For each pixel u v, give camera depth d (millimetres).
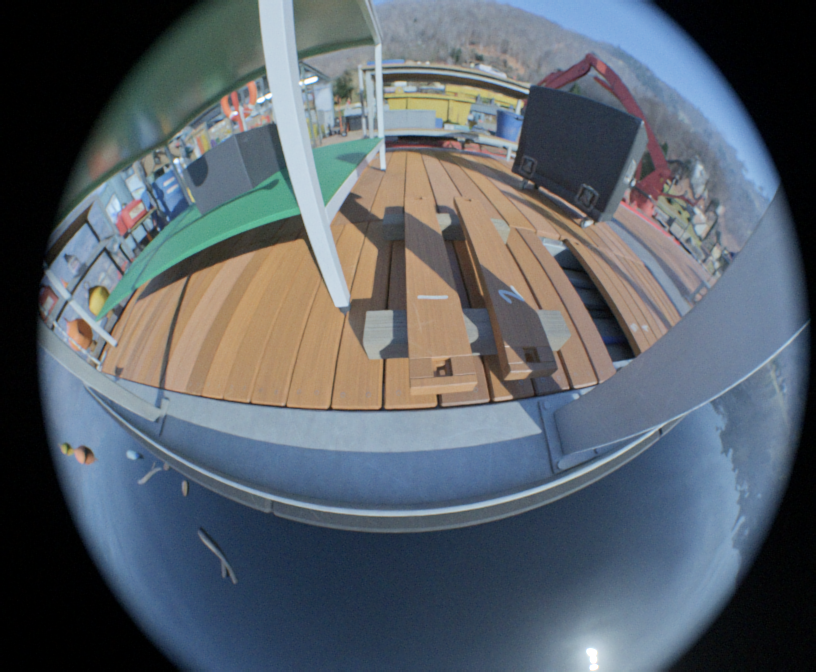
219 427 267
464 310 363
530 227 719
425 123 1239
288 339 388
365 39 387
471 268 526
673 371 101
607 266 644
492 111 2482
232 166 323
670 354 106
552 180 820
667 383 108
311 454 274
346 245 576
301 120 142
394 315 351
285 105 114
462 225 524
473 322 349
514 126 1215
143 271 238
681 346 93
